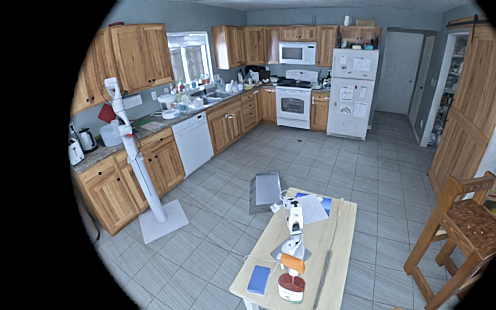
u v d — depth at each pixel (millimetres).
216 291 1497
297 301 696
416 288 1494
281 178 2859
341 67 3369
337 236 1001
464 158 1921
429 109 3476
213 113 3024
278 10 4010
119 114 1540
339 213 1099
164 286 1479
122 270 1524
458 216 1203
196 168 3016
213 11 3358
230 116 3391
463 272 1019
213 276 1609
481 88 1729
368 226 2116
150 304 1310
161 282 1507
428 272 1610
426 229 1398
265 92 4294
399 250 1838
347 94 3553
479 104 1748
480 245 983
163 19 2516
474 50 1895
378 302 1426
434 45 3536
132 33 1915
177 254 1768
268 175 2771
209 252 1816
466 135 1950
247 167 3098
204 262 1720
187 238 1939
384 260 1754
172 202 2368
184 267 1659
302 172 2991
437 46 3350
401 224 2123
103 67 1706
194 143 2778
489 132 1511
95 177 1569
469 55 2020
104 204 1675
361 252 1840
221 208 2333
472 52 1944
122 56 1877
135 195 2003
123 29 1797
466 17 2109
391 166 3144
